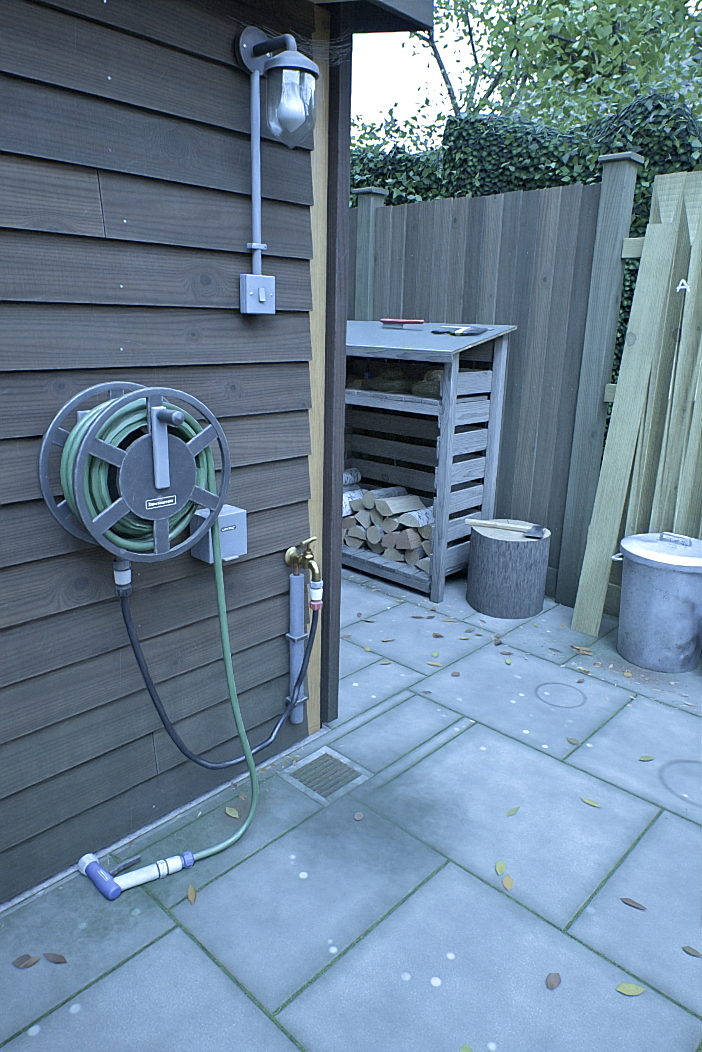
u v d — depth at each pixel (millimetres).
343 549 3684
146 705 1721
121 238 1426
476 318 3359
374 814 1871
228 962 1432
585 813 1897
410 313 3619
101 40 1330
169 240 1503
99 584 1556
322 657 2171
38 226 1308
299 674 1945
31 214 1297
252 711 1988
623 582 2747
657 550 2607
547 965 1445
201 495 1448
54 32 1268
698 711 2416
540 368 3182
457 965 1440
